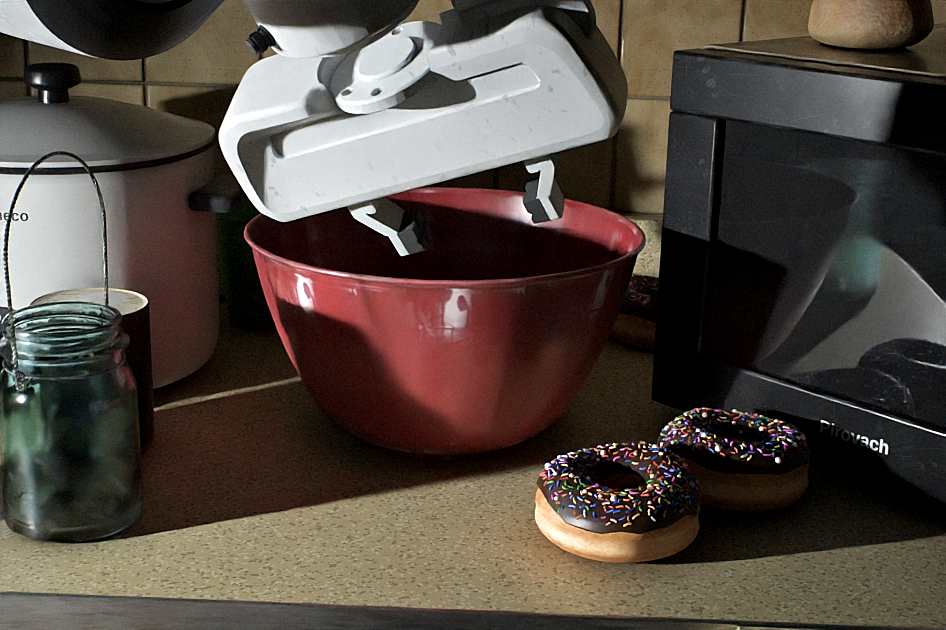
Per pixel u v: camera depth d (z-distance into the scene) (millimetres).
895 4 1012
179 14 560
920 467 937
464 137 695
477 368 939
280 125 700
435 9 1322
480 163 705
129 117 1101
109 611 812
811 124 950
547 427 1081
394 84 673
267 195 740
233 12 1329
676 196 1045
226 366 1196
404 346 929
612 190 1366
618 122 678
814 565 872
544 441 1054
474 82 675
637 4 1313
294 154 722
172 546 876
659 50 1324
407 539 893
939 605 827
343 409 991
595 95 666
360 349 941
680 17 1315
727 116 999
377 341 932
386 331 926
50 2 541
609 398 1145
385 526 910
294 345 990
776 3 1308
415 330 921
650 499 852
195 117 1359
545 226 1144
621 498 854
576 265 1123
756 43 1059
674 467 890
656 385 1093
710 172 1018
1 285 1038
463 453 1007
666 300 1070
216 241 1164
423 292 907
